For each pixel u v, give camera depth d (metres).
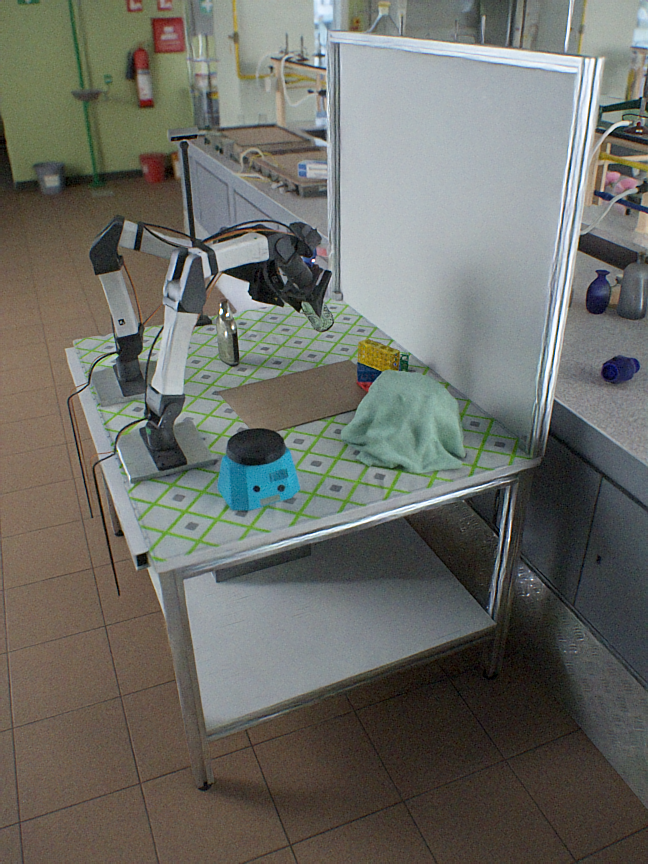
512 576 1.977
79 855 1.731
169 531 1.554
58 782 1.898
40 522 2.840
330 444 1.841
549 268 1.613
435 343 2.136
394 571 2.240
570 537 1.901
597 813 1.809
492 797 1.854
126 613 2.423
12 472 3.136
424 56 1.866
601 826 1.779
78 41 7.132
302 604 2.125
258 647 1.987
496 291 1.811
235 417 1.960
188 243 1.954
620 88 6.582
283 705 1.844
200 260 1.615
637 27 13.356
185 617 1.578
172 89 7.666
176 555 1.489
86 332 4.402
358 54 2.175
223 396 2.052
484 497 2.271
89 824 1.799
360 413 1.859
